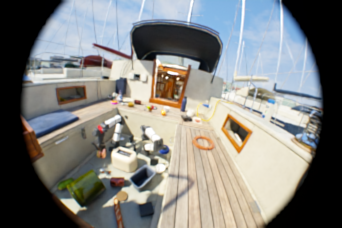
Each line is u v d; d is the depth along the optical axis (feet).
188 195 1.126
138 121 4.144
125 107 4.246
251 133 1.762
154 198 1.913
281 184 0.731
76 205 1.099
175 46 5.944
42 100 1.754
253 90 14.690
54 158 1.349
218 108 4.018
